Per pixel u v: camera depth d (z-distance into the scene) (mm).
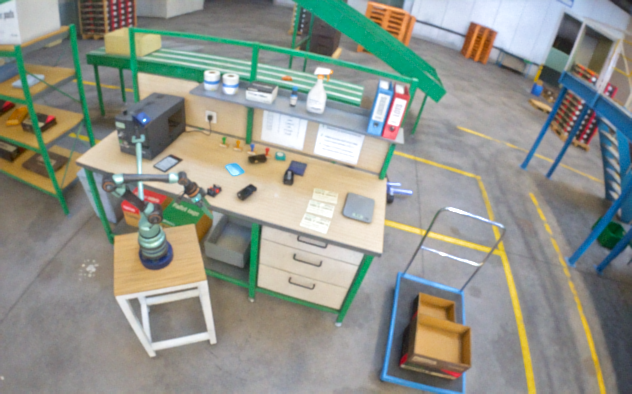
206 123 2214
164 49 3588
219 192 1774
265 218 1683
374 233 1725
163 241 1400
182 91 2095
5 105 2286
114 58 3260
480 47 11837
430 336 1911
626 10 9244
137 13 9377
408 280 2420
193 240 1620
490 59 13130
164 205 2360
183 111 2106
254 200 1778
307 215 1750
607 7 9596
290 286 2063
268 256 1924
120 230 2292
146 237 1344
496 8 11691
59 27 1855
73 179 2486
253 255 1924
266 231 1792
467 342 1814
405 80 1706
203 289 1502
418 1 12521
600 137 4102
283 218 1705
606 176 4439
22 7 1442
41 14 1634
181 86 2073
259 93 1807
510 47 12529
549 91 9934
